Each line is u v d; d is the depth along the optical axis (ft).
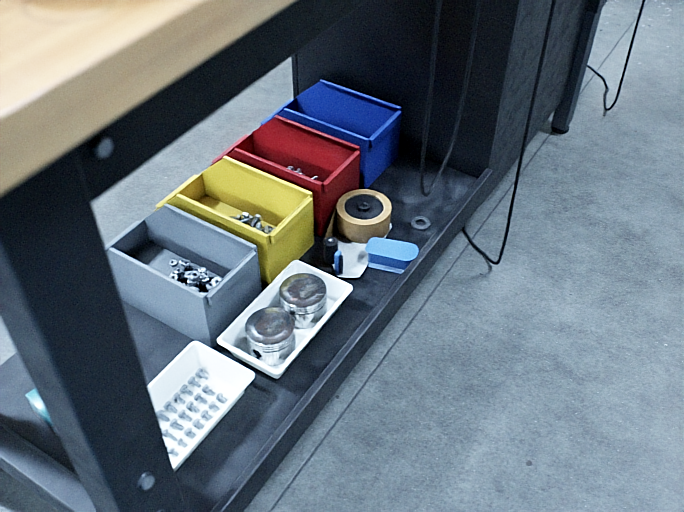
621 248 5.500
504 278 5.268
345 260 4.479
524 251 5.469
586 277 5.281
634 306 5.085
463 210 4.723
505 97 4.691
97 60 1.362
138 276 3.958
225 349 4.006
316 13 2.262
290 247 4.346
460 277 5.272
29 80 1.301
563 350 4.804
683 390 4.585
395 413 4.448
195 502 3.370
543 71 5.284
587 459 4.235
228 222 4.154
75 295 1.778
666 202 5.887
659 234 5.615
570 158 6.297
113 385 2.059
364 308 4.227
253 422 3.677
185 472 3.478
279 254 4.258
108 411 2.087
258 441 3.600
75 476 3.494
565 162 6.256
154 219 4.406
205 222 4.117
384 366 4.700
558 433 4.357
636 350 4.808
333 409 4.466
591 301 5.115
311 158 4.949
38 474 3.197
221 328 4.004
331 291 4.238
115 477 2.256
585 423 4.408
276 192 4.489
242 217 4.764
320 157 4.894
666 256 5.443
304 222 4.378
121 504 2.350
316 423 4.394
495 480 4.137
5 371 3.890
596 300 5.122
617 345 4.837
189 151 6.328
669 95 7.024
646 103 6.921
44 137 1.323
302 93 5.395
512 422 4.409
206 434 3.598
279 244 4.210
